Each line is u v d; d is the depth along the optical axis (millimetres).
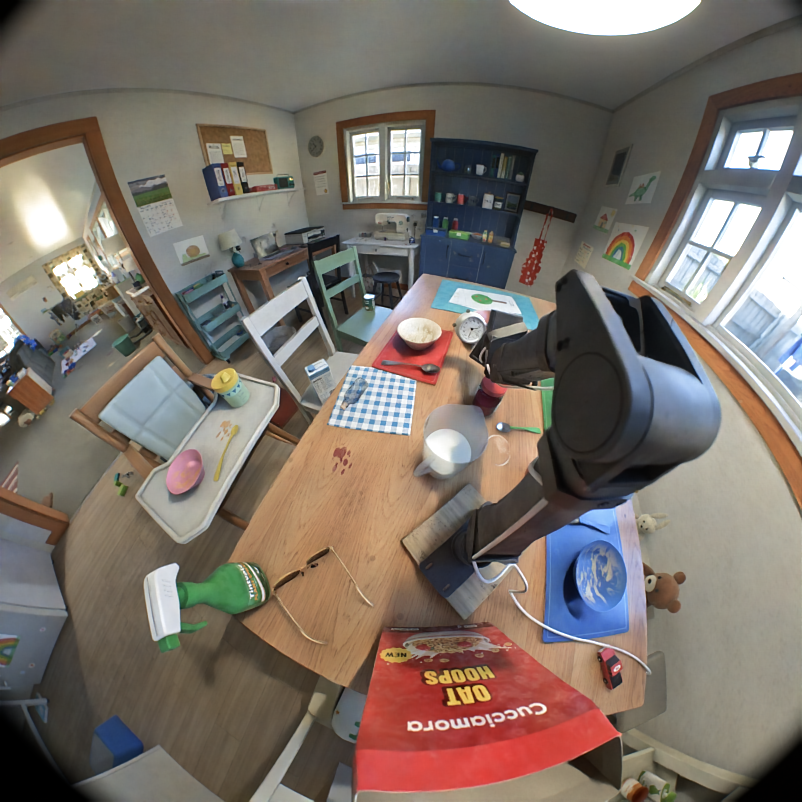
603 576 222
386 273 2063
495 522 183
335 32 435
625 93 491
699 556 234
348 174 1860
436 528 325
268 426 676
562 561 268
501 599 239
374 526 336
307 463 415
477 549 201
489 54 602
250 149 1218
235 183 1162
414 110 1253
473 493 373
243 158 1209
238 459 365
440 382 608
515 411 539
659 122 405
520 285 2243
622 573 201
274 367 722
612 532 287
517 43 454
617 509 325
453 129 1324
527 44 440
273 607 207
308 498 361
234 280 1671
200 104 618
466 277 2046
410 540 309
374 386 586
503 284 1961
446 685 87
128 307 2087
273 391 522
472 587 249
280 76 727
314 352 1795
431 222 2052
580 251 1530
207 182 1018
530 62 582
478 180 1598
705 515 278
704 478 330
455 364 666
